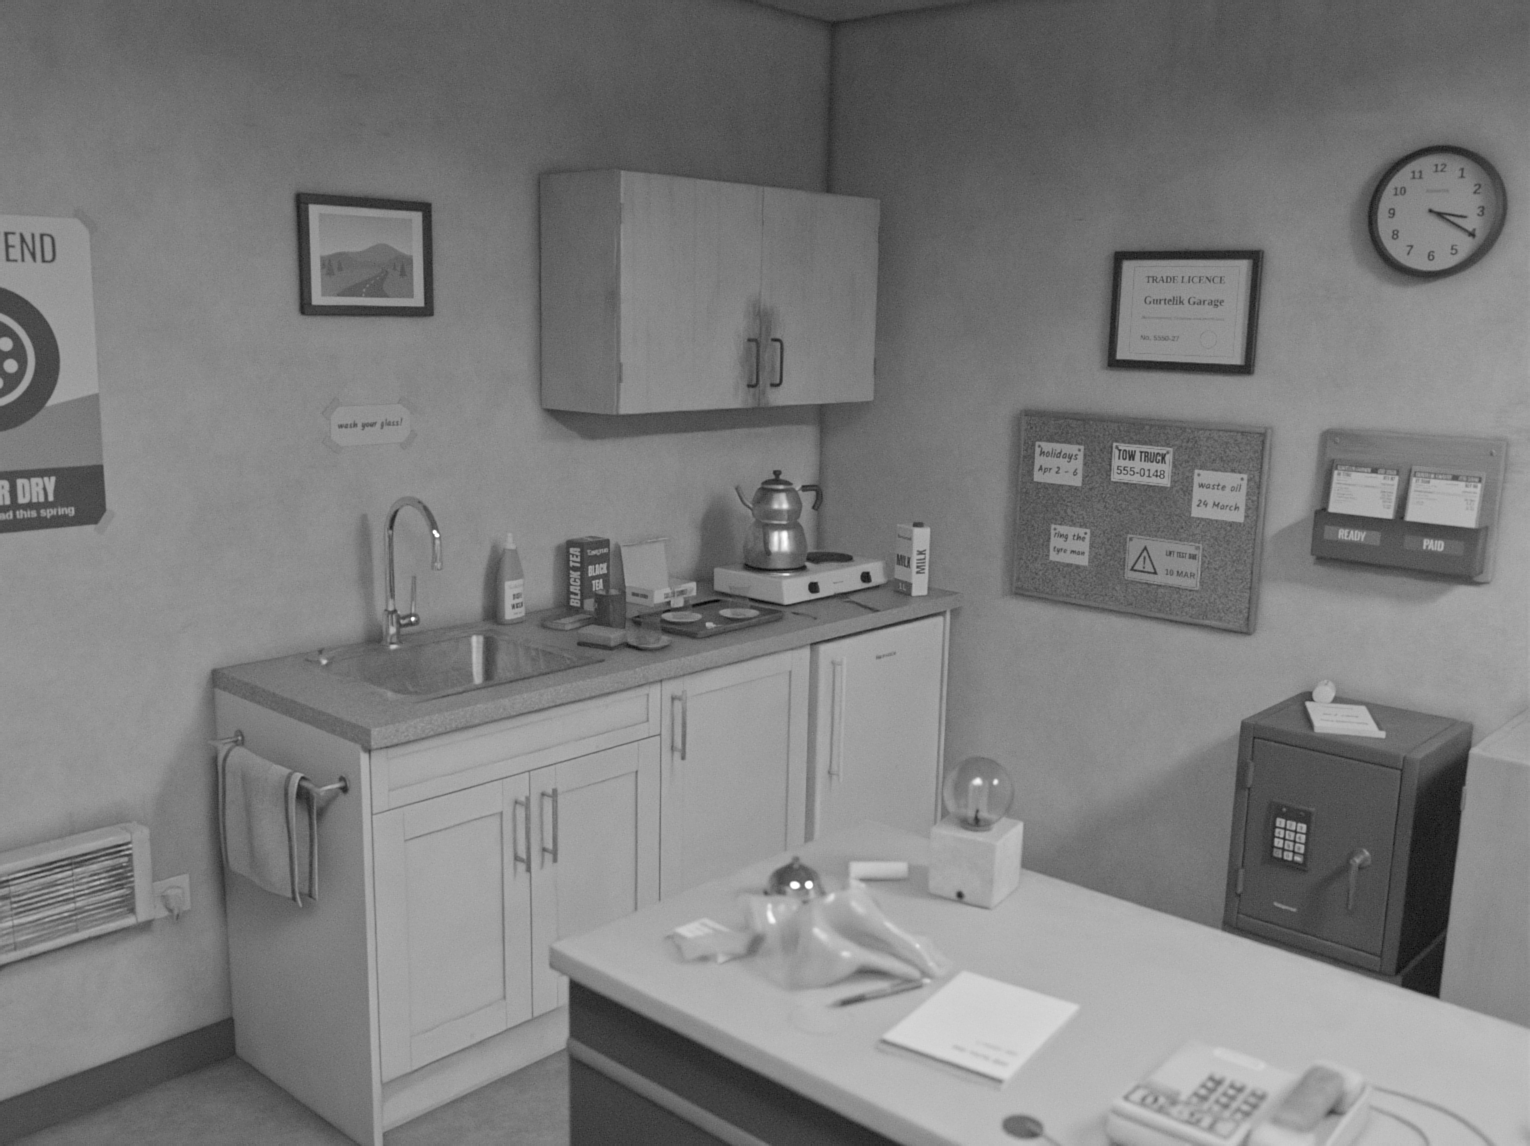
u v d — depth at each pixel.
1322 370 3.414
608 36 3.648
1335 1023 1.612
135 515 2.915
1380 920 3.100
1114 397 3.794
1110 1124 1.361
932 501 4.237
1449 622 3.289
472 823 2.950
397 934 2.838
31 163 2.671
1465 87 3.123
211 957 3.182
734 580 3.950
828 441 4.477
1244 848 3.295
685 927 1.793
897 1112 1.417
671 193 3.479
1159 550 3.741
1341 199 3.333
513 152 3.481
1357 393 3.365
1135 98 3.647
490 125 3.421
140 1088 3.085
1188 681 3.752
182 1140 2.911
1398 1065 1.523
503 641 3.422
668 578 3.995
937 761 4.214
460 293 3.426
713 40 3.920
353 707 2.819
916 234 4.155
